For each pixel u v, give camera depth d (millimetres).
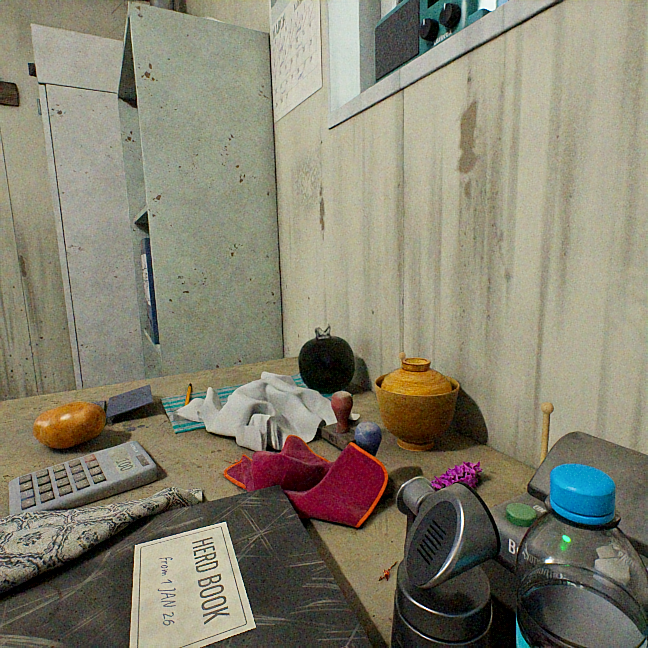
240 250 1120
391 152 707
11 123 1872
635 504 301
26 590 309
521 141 495
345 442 564
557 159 460
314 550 343
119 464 520
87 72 1454
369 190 772
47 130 1423
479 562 237
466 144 567
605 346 435
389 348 767
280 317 1200
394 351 755
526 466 525
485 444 590
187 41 996
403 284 716
